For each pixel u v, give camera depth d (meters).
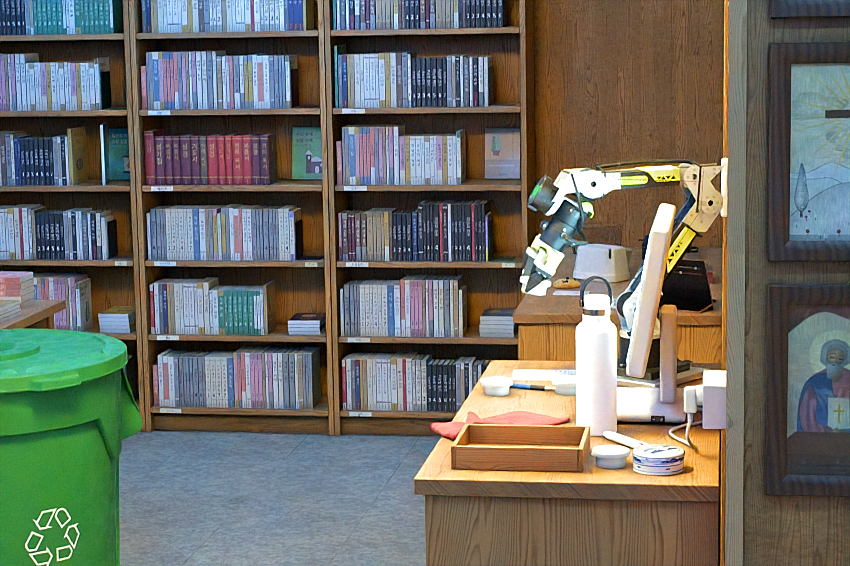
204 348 7.744
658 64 7.291
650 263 3.266
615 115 7.347
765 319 2.734
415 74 7.162
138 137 7.348
